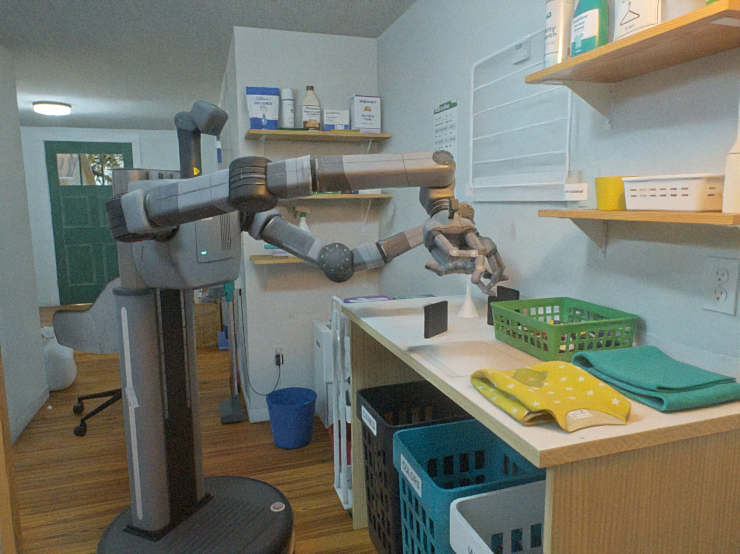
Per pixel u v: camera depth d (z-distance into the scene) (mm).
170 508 1608
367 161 1117
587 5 1087
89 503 2202
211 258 1443
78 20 2573
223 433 2851
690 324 1115
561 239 1502
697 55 1036
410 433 1568
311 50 2819
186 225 1367
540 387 981
